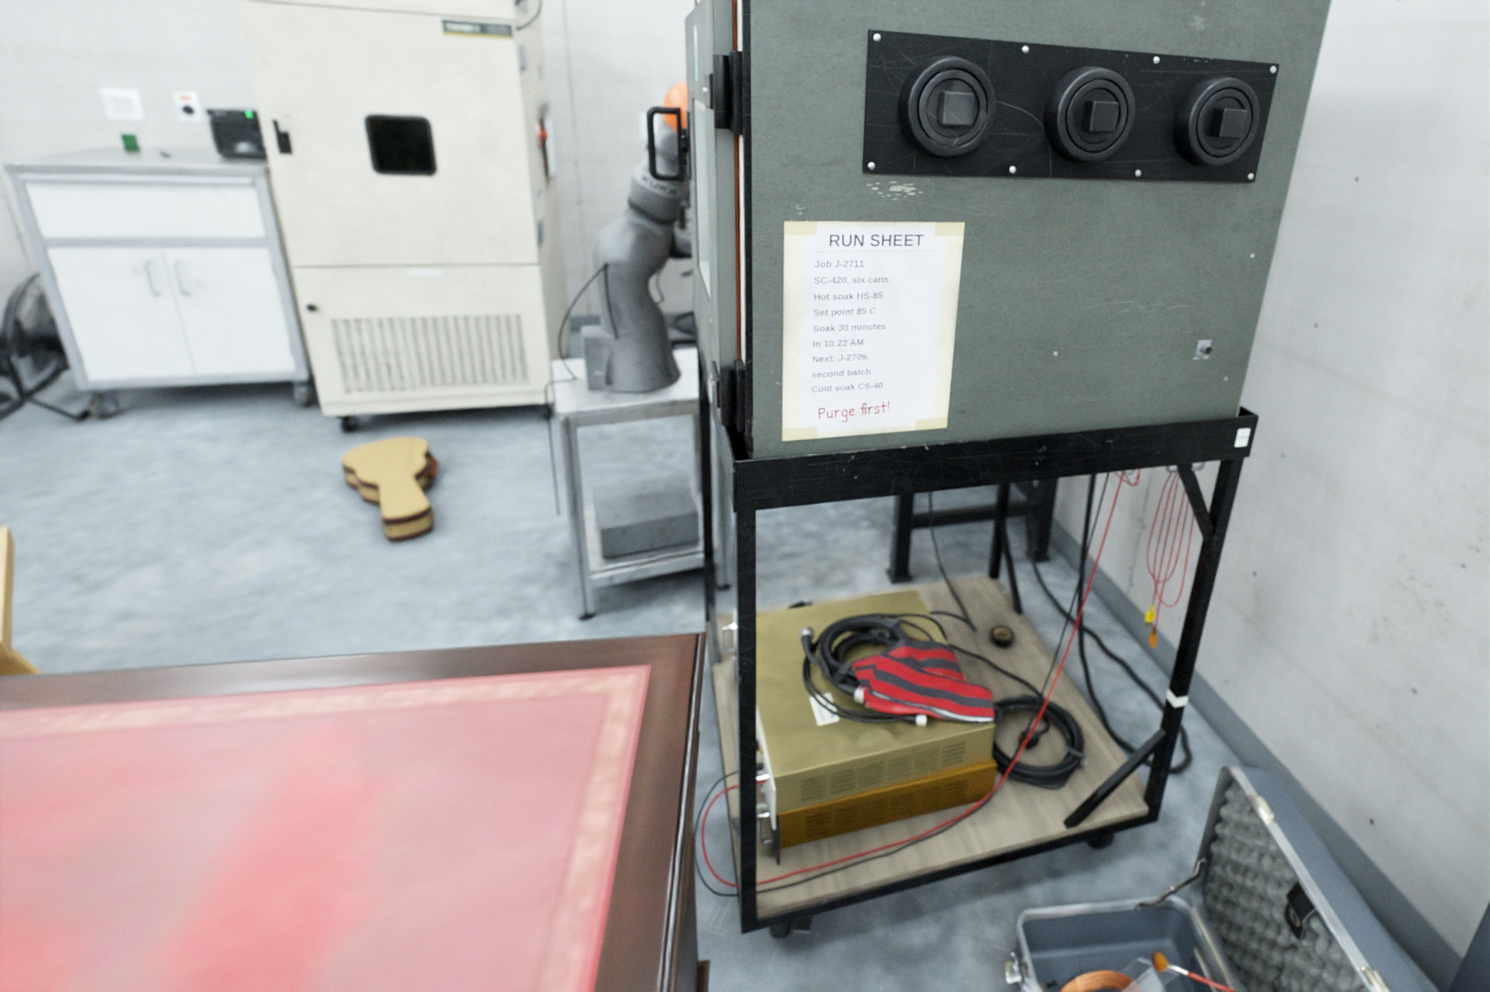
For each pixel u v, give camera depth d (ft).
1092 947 4.571
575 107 13.406
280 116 8.694
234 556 7.668
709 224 3.453
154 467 9.177
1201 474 6.249
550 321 10.836
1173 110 3.254
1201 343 3.748
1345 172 4.821
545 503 8.912
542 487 9.244
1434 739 4.437
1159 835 5.321
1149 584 6.994
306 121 8.780
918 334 3.272
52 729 2.705
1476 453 4.130
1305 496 5.247
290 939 2.110
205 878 2.251
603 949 2.128
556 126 13.419
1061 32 3.013
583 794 2.578
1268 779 4.108
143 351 10.118
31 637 6.490
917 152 2.986
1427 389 4.377
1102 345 3.584
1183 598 6.543
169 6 11.391
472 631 6.851
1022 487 8.593
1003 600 6.785
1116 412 3.745
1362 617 4.861
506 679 3.039
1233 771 4.122
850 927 4.630
